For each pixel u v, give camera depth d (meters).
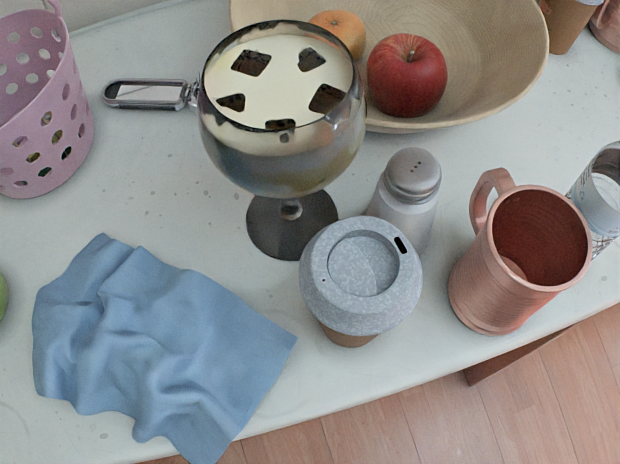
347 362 0.404
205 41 0.558
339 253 0.316
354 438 1.213
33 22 0.438
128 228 0.458
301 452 1.200
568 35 0.513
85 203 0.470
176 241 0.452
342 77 0.310
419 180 0.349
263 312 0.423
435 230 0.453
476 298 0.374
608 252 0.441
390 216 0.380
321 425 1.229
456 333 0.413
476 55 0.511
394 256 0.320
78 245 0.451
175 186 0.476
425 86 0.445
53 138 0.487
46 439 0.373
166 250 0.448
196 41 0.559
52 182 0.465
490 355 0.410
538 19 0.447
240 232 0.455
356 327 0.306
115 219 0.462
